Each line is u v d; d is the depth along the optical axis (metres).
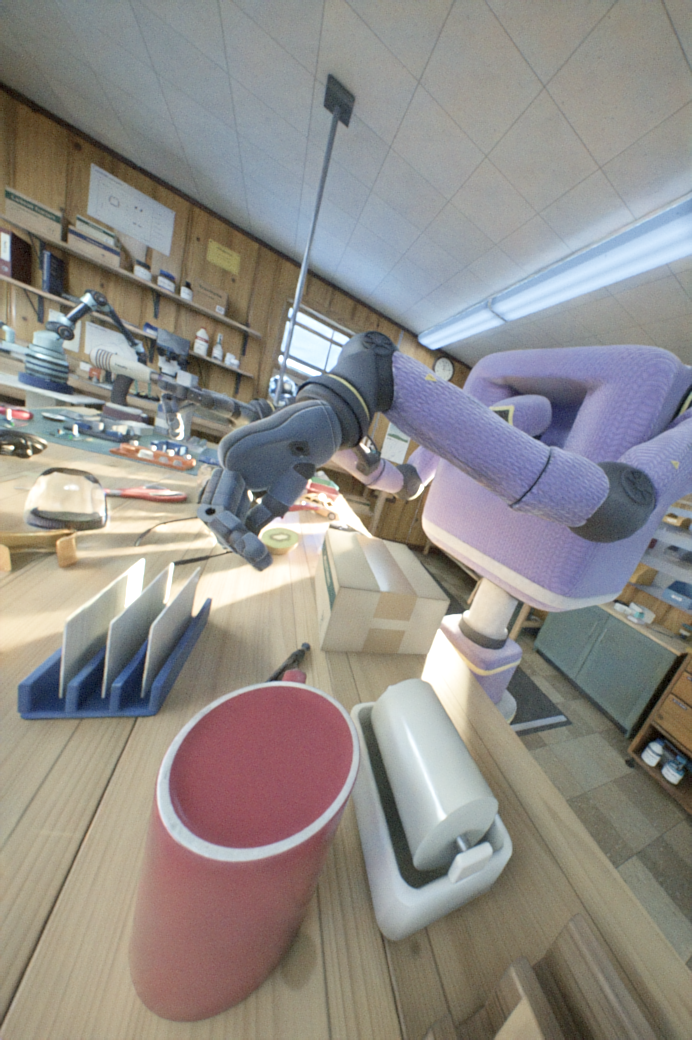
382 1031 0.135
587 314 1.854
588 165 1.074
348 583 0.341
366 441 3.262
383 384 0.284
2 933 0.126
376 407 0.305
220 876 0.100
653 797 1.481
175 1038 0.118
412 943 0.162
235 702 0.152
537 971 0.164
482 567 0.599
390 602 0.357
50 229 1.840
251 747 0.136
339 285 2.635
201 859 0.099
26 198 1.766
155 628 0.218
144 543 0.430
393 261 2.025
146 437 1.014
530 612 2.583
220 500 0.212
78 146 1.878
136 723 0.216
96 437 0.819
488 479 0.306
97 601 0.223
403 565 0.454
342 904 0.167
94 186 1.954
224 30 1.066
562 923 0.192
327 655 0.344
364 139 1.272
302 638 0.357
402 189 1.447
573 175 1.123
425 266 1.957
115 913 0.140
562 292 1.636
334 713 0.166
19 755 0.179
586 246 1.396
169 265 2.212
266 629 0.350
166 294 2.160
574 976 0.155
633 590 2.283
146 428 1.036
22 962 0.122
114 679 0.227
